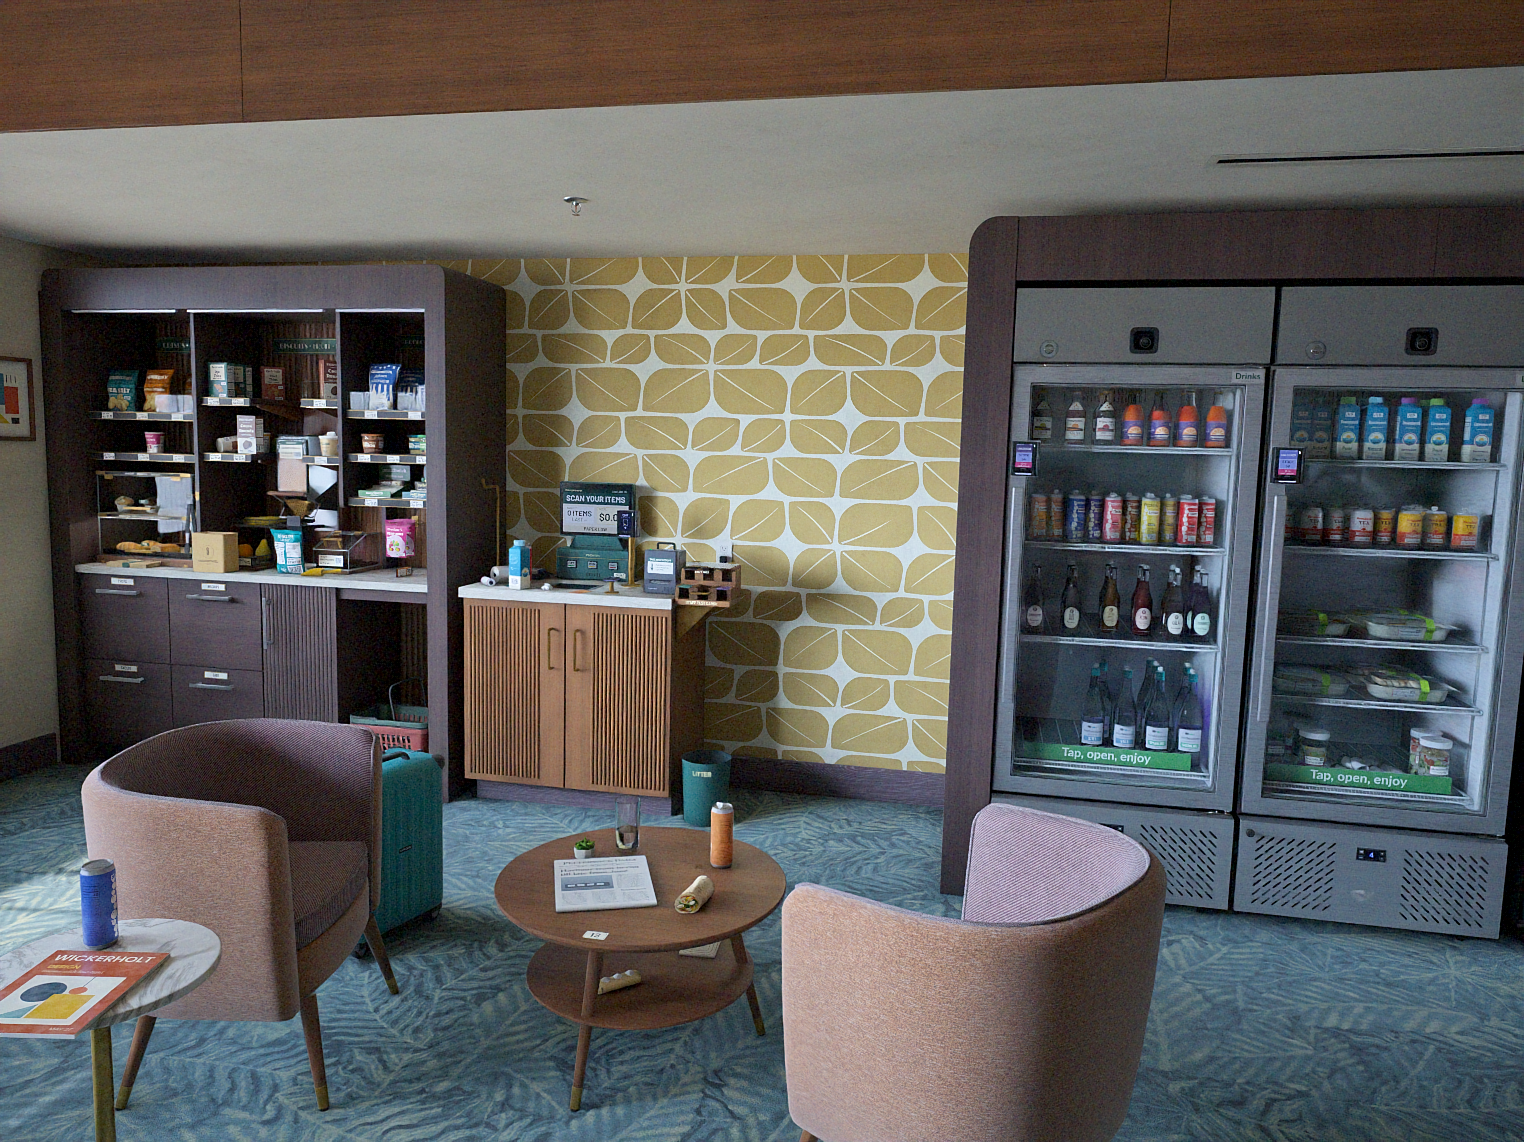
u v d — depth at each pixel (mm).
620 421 4641
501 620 4280
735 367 4508
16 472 4536
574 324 4640
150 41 2694
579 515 4614
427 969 3018
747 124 2628
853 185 3212
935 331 4318
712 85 2406
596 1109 2405
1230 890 3477
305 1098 2418
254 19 2627
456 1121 2350
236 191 3498
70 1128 2294
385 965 2846
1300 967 3161
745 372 4501
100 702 4751
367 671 4700
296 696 4535
